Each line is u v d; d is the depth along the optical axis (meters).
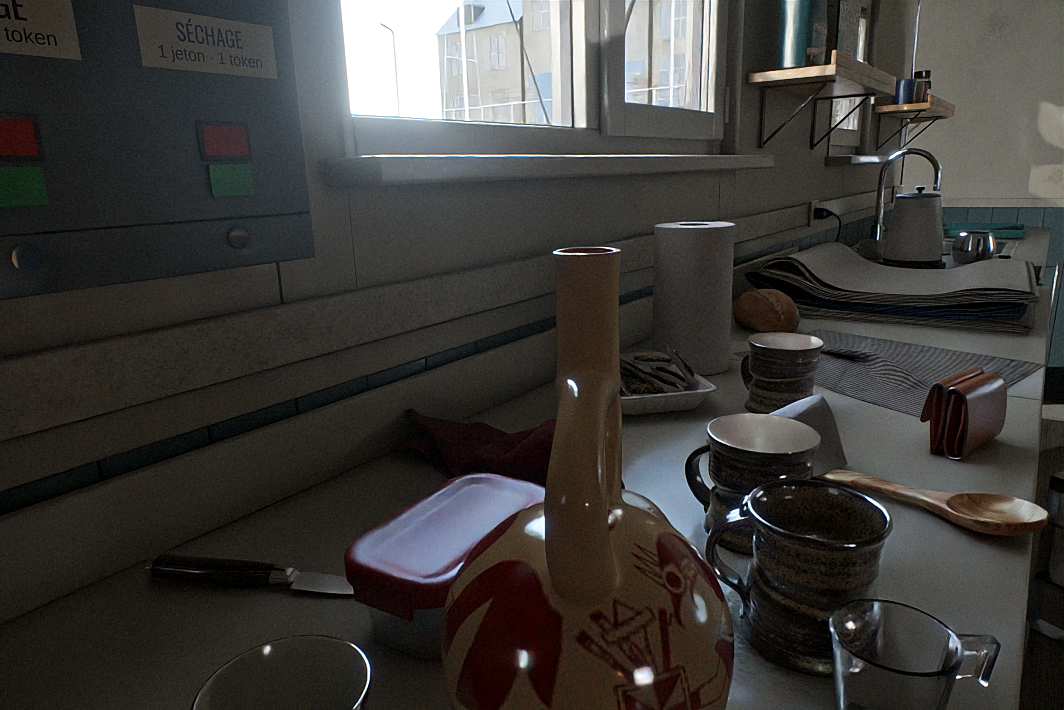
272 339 0.703
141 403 0.626
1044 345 1.216
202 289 0.662
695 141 1.600
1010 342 1.243
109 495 0.581
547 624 0.309
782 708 0.424
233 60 0.550
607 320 0.309
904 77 3.271
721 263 1.065
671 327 1.098
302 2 0.709
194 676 0.468
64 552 0.559
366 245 0.815
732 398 0.992
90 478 0.600
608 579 0.296
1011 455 0.773
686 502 0.689
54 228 0.466
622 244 1.257
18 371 0.530
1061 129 3.112
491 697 0.314
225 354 0.664
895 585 0.543
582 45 1.202
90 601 0.556
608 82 1.231
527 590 0.321
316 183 0.749
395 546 0.499
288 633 0.509
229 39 0.545
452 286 0.908
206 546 0.635
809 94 2.015
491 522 0.529
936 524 0.632
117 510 0.588
